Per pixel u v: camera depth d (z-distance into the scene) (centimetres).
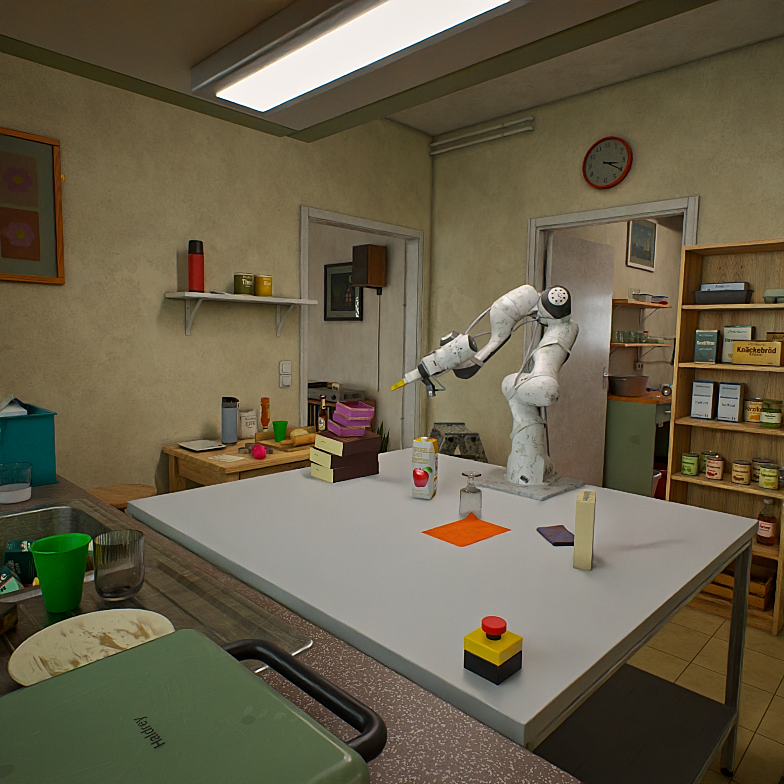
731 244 267.1
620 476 459.7
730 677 176.4
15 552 118.0
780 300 260.9
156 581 102.1
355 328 497.0
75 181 257.7
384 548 144.2
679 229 582.6
